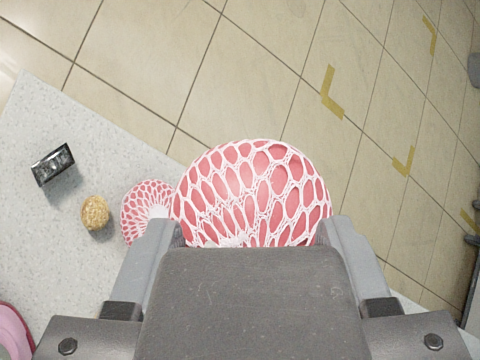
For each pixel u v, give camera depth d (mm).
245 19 1506
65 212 402
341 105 1742
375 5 1847
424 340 72
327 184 1713
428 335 73
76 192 407
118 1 1276
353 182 1787
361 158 1808
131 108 1315
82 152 409
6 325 340
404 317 78
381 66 1867
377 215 1871
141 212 391
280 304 53
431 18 2086
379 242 1886
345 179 1763
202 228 144
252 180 142
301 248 63
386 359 70
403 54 1951
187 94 1406
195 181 149
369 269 104
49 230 394
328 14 1700
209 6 1434
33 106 382
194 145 1425
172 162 458
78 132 407
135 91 1319
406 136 1966
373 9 1840
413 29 1996
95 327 79
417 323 76
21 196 379
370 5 1830
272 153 150
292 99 1616
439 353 69
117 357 73
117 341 76
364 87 1810
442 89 2134
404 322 77
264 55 1549
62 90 1207
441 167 2136
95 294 419
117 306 93
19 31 1124
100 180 419
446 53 2160
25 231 382
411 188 1997
